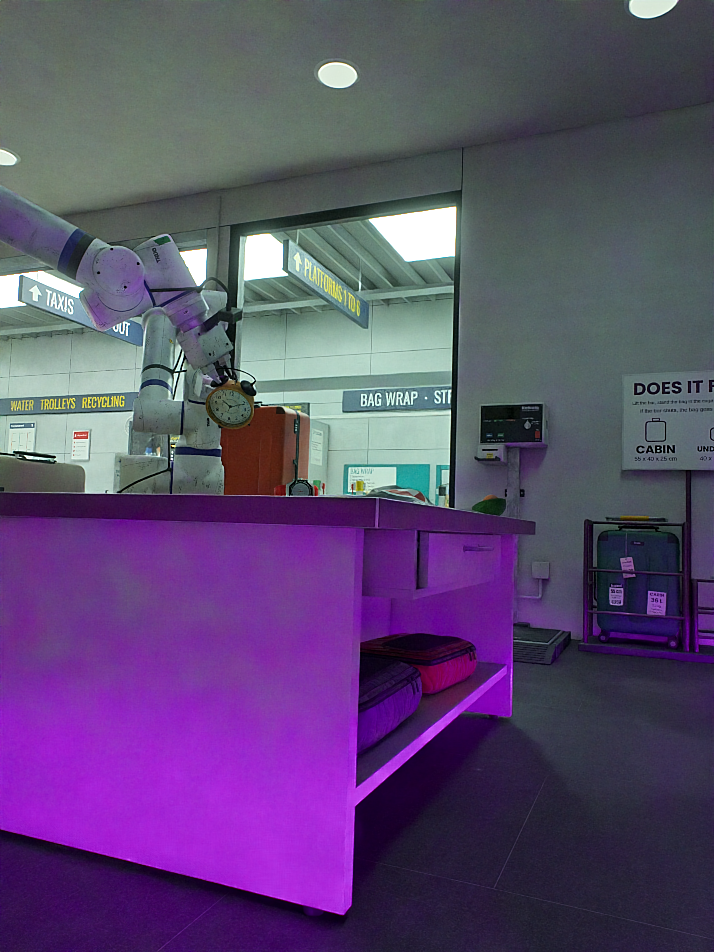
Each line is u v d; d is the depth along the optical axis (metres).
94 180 4.713
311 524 0.973
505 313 3.976
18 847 1.163
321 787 0.991
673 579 3.284
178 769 1.079
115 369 10.541
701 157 3.662
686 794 1.508
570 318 3.840
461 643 1.803
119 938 0.919
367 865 1.137
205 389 1.891
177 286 1.667
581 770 1.635
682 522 3.555
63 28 3.282
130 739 1.116
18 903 0.996
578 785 1.536
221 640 1.070
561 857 1.190
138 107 3.872
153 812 1.090
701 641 3.481
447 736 1.867
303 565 1.029
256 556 1.059
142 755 1.106
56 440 10.856
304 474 4.081
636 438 3.619
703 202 3.640
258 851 1.019
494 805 1.405
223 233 4.733
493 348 3.985
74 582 1.183
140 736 1.110
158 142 4.216
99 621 1.158
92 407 10.594
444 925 0.973
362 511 0.946
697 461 3.506
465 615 2.112
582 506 3.738
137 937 0.922
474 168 4.113
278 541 1.047
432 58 3.391
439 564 1.319
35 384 11.108
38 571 1.214
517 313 3.950
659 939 0.960
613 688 2.541
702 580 3.448
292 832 1.002
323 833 0.984
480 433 3.817
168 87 3.686
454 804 1.403
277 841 1.009
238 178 4.612
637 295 3.722
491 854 1.191
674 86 3.547
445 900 1.038
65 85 3.705
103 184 4.764
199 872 1.052
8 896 1.013
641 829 1.318
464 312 4.065
